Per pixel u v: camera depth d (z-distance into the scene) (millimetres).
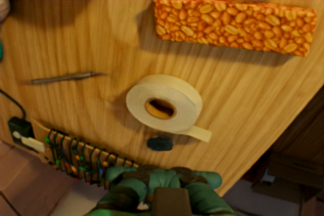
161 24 227
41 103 400
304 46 199
